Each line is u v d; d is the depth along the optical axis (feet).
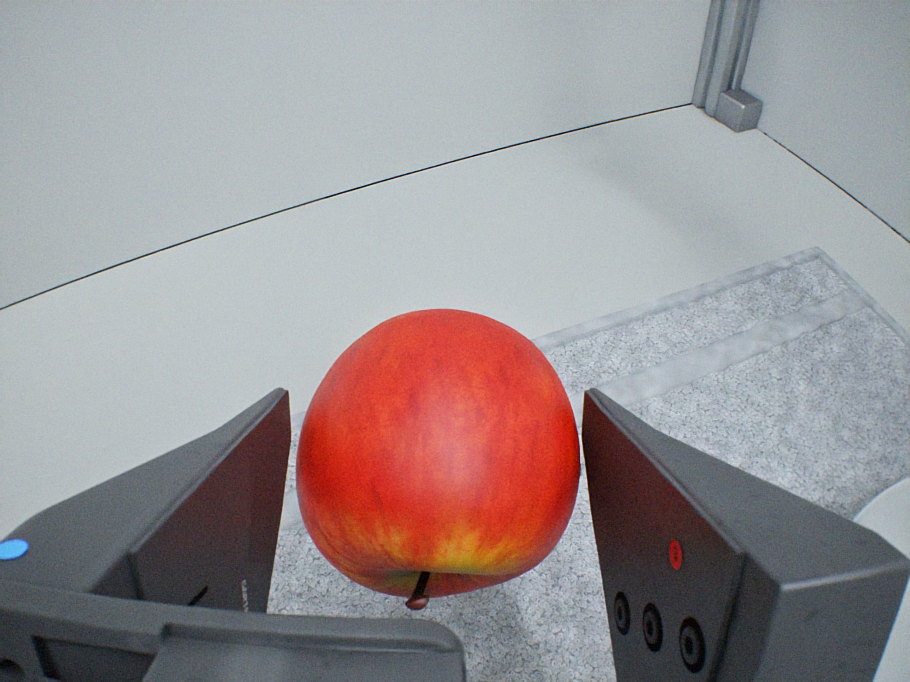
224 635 0.178
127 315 1.207
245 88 1.188
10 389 1.077
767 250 1.279
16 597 0.176
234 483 0.327
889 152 1.266
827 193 1.429
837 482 0.877
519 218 1.371
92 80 1.031
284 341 1.143
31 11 0.892
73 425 1.018
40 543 0.212
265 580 0.372
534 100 1.515
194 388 1.072
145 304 1.227
